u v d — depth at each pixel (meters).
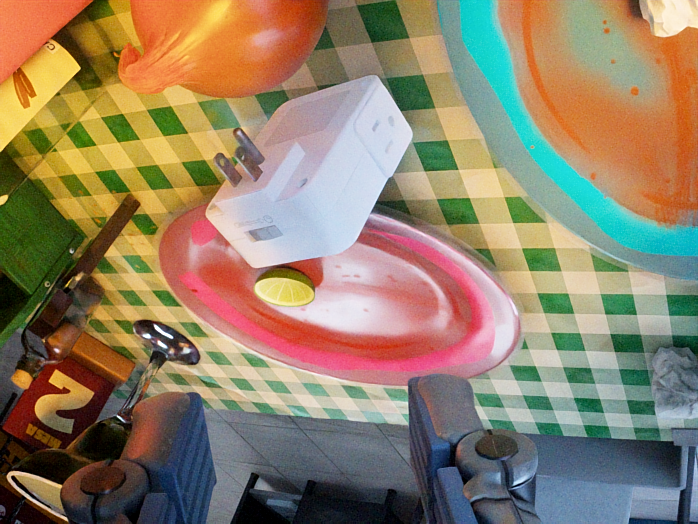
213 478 0.140
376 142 0.320
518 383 0.535
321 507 2.689
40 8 0.237
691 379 0.461
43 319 0.360
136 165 0.405
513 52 0.302
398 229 0.391
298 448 2.565
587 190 0.356
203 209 0.400
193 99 0.358
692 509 2.446
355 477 2.689
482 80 0.308
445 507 0.116
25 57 0.236
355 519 2.633
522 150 0.337
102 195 0.432
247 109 0.360
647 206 0.364
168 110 0.366
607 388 0.522
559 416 0.564
